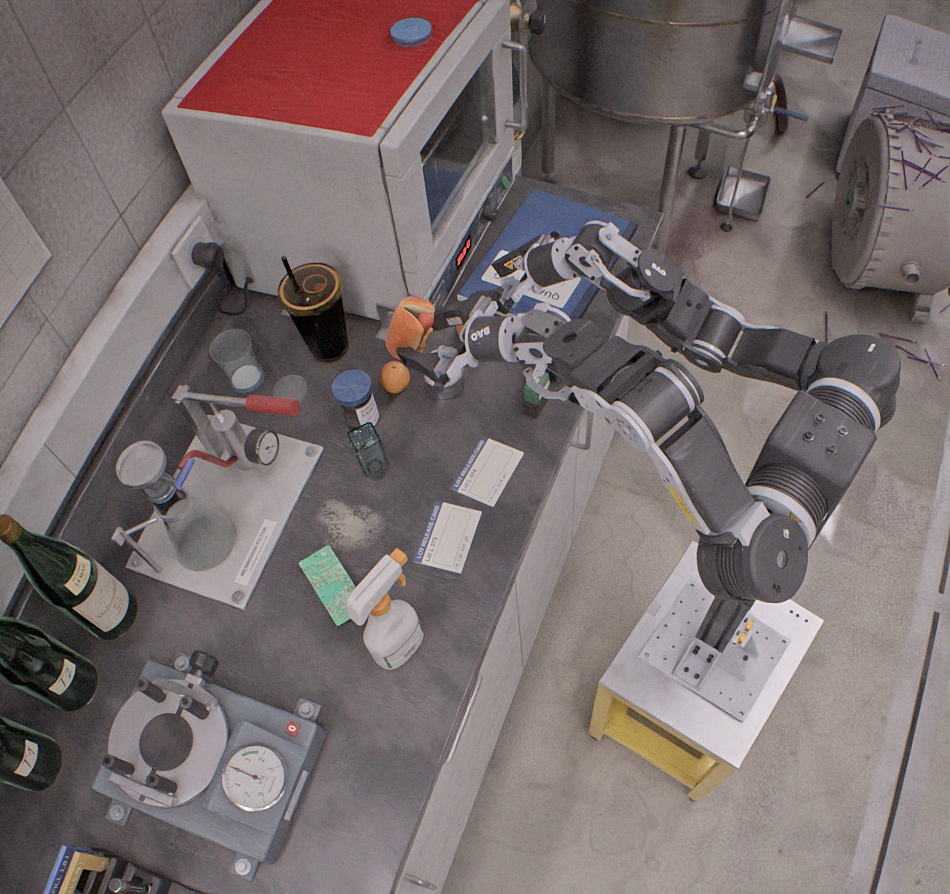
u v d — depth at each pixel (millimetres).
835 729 2138
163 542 1231
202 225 1165
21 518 1039
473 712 1544
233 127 996
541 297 1369
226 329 1353
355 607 996
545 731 2108
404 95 1002
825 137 2738
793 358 1055
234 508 1250
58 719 1161
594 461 2022
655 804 2070
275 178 1077
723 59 1742
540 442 1309
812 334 2472
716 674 1657
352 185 1057
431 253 1222
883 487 2335
